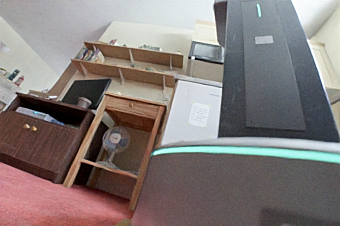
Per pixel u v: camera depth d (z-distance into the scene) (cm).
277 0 48.3
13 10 260.0
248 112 31.3
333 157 12.9
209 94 93.6
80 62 168.4
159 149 27.4
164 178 22.0
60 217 43.7
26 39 329.6
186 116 86.7
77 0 218.9
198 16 203.9
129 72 165.4
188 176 18.8
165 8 204.3
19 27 298.2
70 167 100.5
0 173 68.8
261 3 49.8
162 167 23.9
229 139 18.1
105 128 139.9
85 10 232.3
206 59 140.2
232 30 47.1
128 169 131.4
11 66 321.6
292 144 14.4
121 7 216.2
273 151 15.1
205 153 18.8
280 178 13.2
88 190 103.1
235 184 14.9
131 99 117.1
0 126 103.9
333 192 11.3
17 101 119.5
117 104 116.5
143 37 216.8
